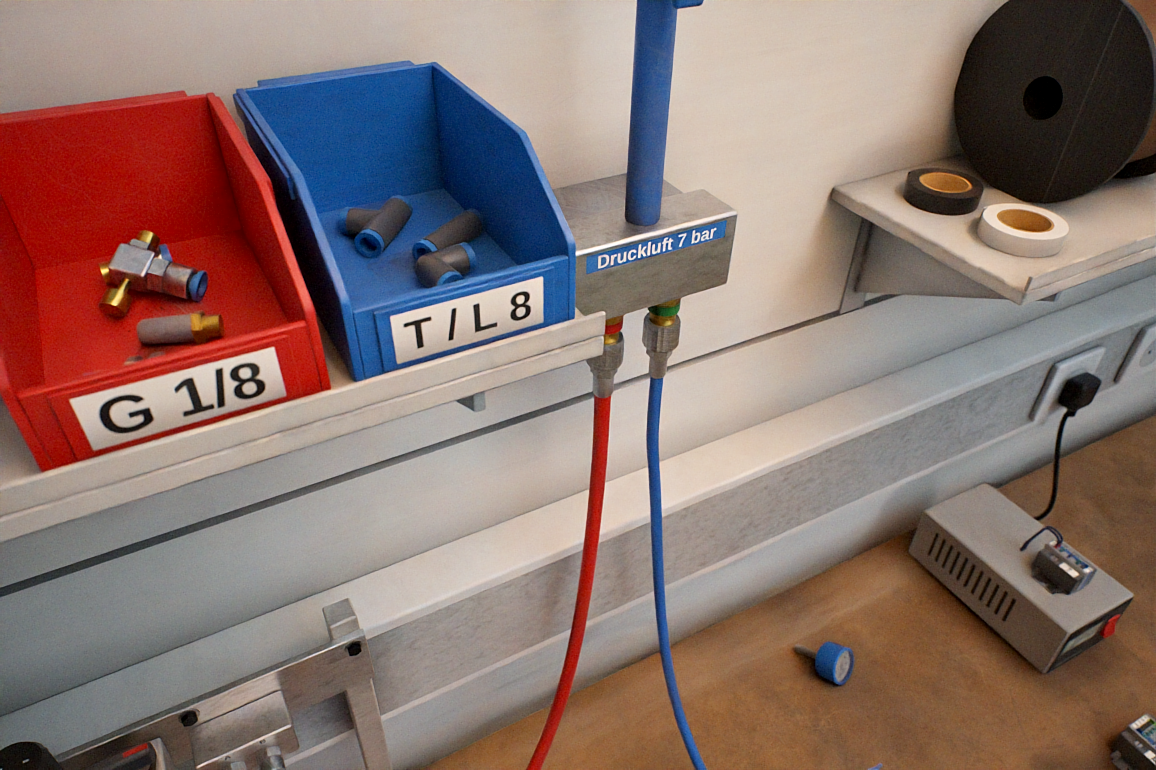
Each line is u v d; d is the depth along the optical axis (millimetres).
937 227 644
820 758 871
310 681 587
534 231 392
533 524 731
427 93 457
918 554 1065
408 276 414
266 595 646
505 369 365
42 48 389
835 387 876
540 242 390
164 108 400
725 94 593
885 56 648
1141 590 1050
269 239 351
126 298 374
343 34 447
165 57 414
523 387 656
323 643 634
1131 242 603
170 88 422
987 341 963
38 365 341
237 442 319
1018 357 939
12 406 286
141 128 400
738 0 555
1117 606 929
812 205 702
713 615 1030
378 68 442
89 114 386
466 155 444
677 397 757
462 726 890
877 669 954
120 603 584
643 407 742
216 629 641
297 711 599
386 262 424
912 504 1130
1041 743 889
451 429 644
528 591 720
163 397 309
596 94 542
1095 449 1255
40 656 577
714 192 639
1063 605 925
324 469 605
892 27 634
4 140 377
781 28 585
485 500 708
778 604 1022
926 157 739
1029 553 982
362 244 425
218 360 311
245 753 549
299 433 331
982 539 998
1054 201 658
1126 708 924
